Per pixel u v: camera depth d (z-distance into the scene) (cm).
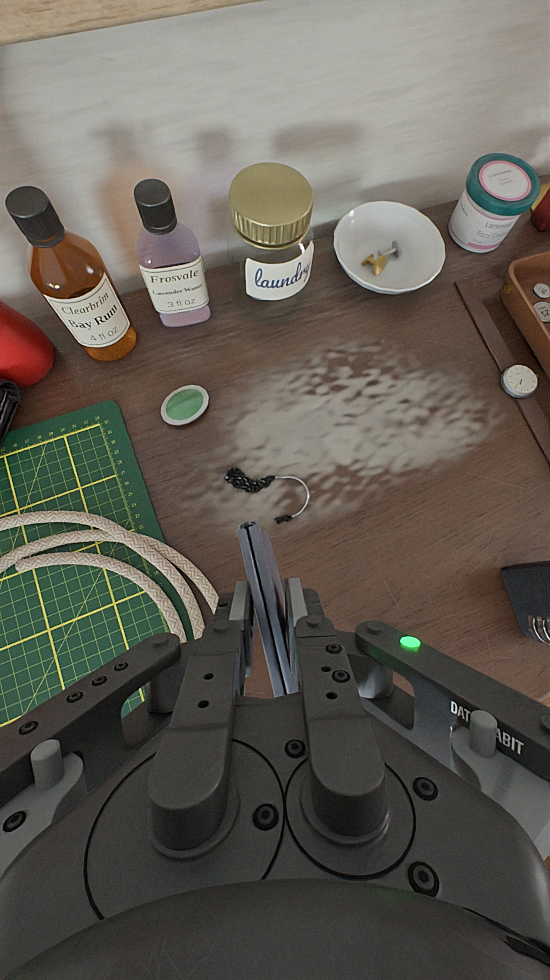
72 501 29.9
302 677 8.5
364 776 5.7
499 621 29.8
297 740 7.4
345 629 28.9
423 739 9.5
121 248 34.3
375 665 10.8
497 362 35.7
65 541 28.3
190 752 6.3
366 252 38.0
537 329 34.3
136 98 25.2
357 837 5.6
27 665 26.8
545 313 37.1
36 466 30.5
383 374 34.9
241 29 24.2
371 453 32.8
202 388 32.8
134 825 5.9
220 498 31.0
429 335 36.3
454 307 37.3
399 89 31.1
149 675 10.0
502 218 35.6
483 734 7.6
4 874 5.5
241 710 8.3
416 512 31.7
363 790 5.5
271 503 31.2
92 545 29.2
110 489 30.4
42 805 7.0
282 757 7.1
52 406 32.2
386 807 6.0
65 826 6.0
